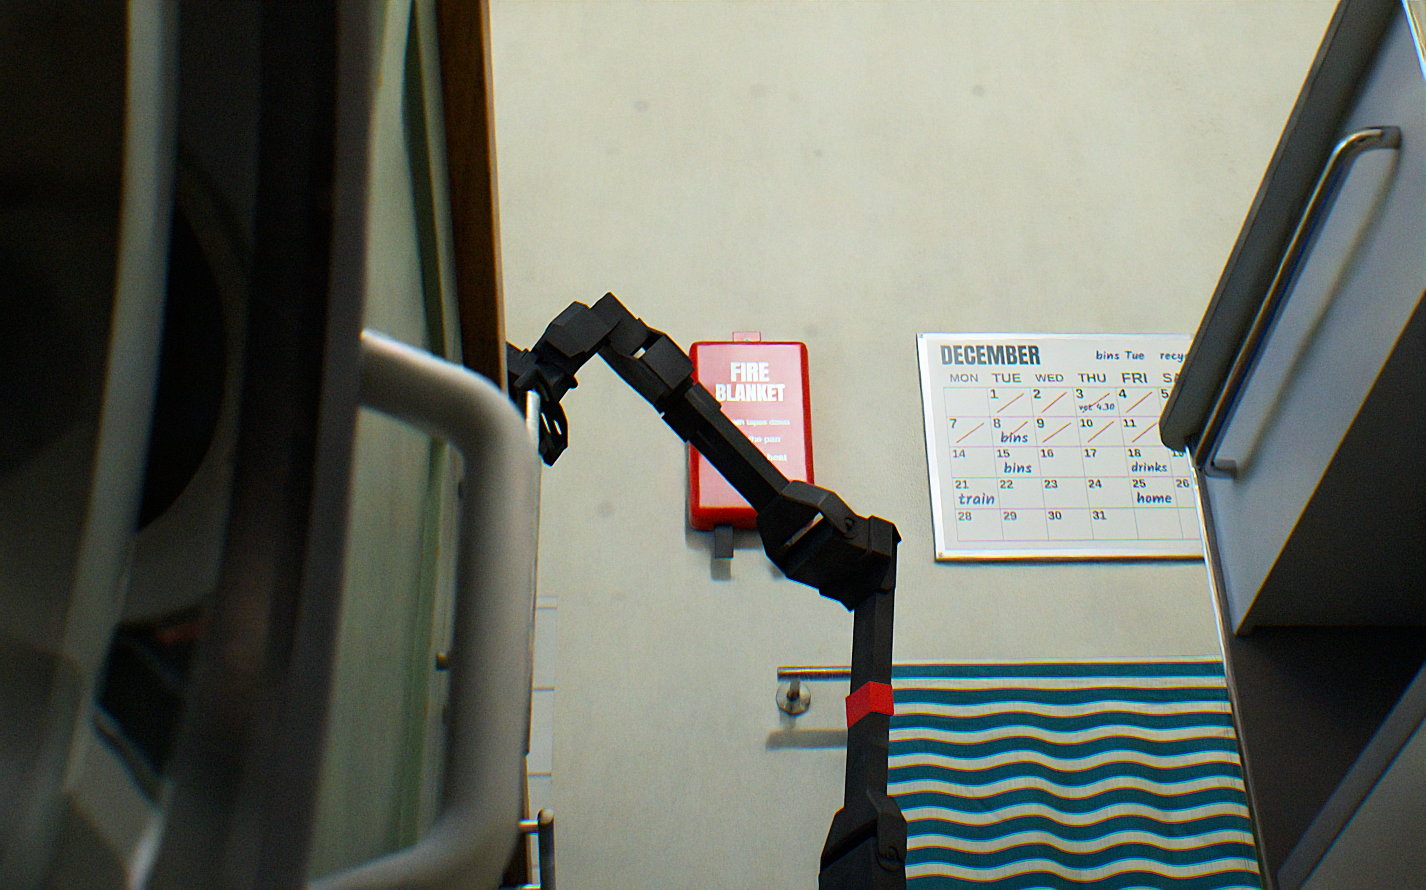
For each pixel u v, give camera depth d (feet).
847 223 9.910
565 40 10.466
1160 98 10.557
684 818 8.081
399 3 2.782
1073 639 8.682
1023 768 7.994
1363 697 4.049
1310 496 3.721
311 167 1.834
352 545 2.385
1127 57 10.710
